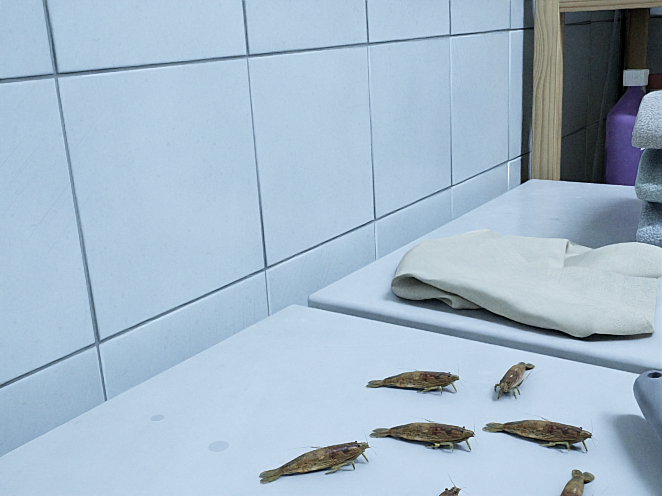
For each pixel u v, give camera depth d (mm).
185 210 647
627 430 474
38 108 521
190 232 655
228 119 676
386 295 730
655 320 638
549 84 1194
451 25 1003
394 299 718
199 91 643
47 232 539
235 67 676
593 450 455
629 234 882
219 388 560
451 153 1051
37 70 517
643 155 827
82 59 545
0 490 448
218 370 589
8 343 524
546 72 1192
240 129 691
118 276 596
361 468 450
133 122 590
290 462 446
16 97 507
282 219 757
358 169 860
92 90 555
